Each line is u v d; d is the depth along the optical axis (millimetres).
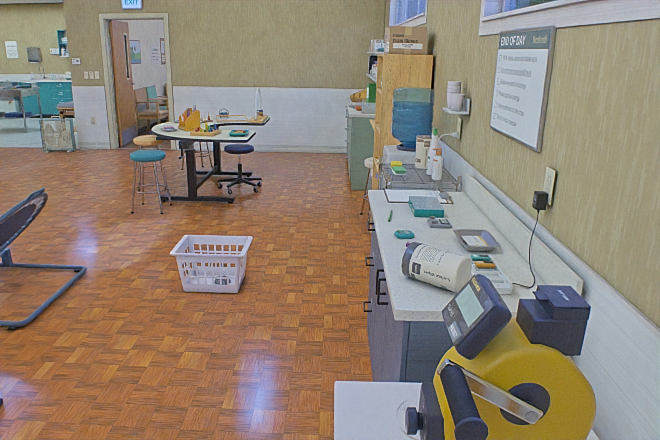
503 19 2168
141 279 3655
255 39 7830
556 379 761
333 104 8104
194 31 7808
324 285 3628
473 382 730
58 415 2259
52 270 3762
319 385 2533
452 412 641
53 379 2510
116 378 2540
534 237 1718
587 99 1437
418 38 3720
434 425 799
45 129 8024
